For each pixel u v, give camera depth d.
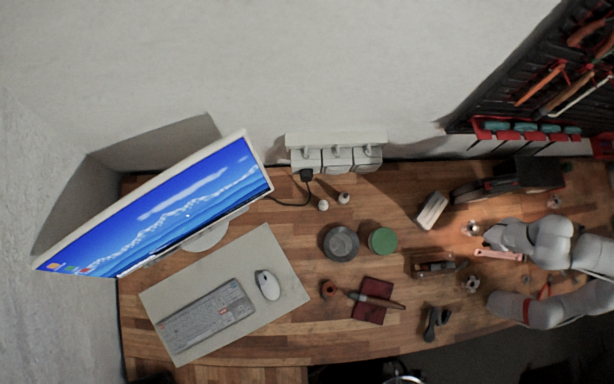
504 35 0.380
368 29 0.391
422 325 0.892
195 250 0.908
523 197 1.019
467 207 0.998
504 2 0.310
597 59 0.333
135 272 0.886
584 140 0.898
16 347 0.335
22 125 0.436
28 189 0.468
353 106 0.640
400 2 0.335
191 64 0.438
